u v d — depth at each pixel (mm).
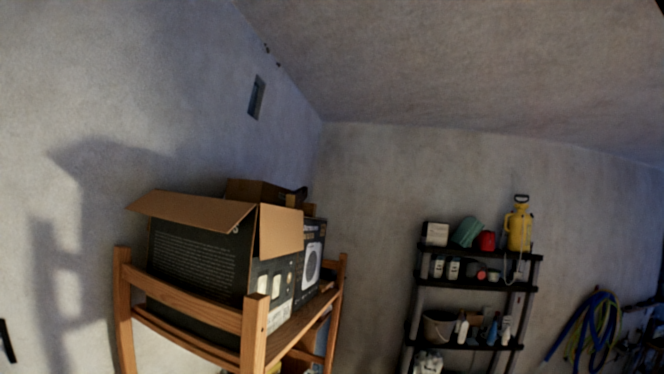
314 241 960
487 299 1745
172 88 729
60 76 353
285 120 1623
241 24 1014
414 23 942
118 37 483
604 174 1526
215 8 829
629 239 1331
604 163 1535
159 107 693
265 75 1303
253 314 421
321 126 2322
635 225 1316
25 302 278
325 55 1298
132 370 530
